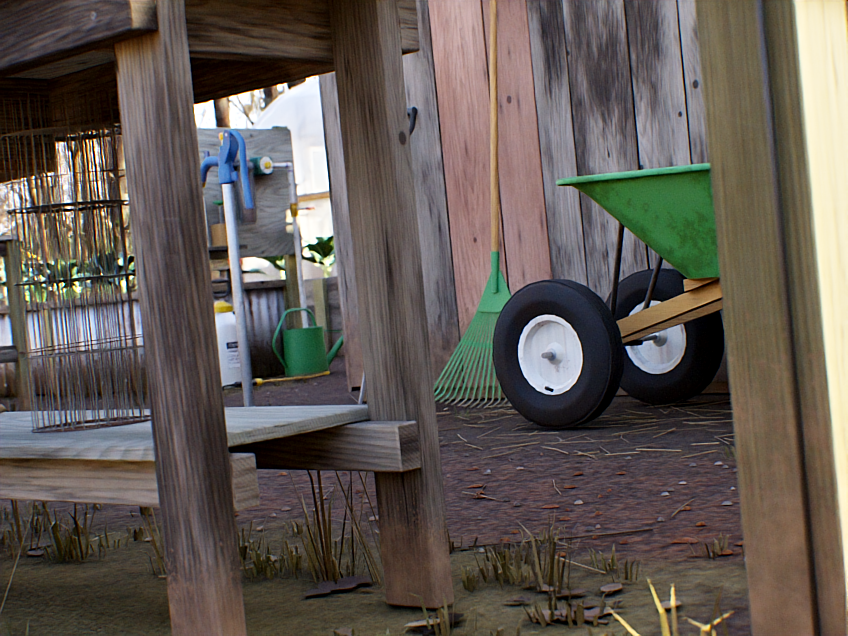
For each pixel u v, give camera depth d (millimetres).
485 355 4997
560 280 3832
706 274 3591
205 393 1619
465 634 1745
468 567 2028
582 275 4699
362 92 1885
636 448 3320
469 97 4949
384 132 1865
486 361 4731
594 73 4603
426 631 1759
